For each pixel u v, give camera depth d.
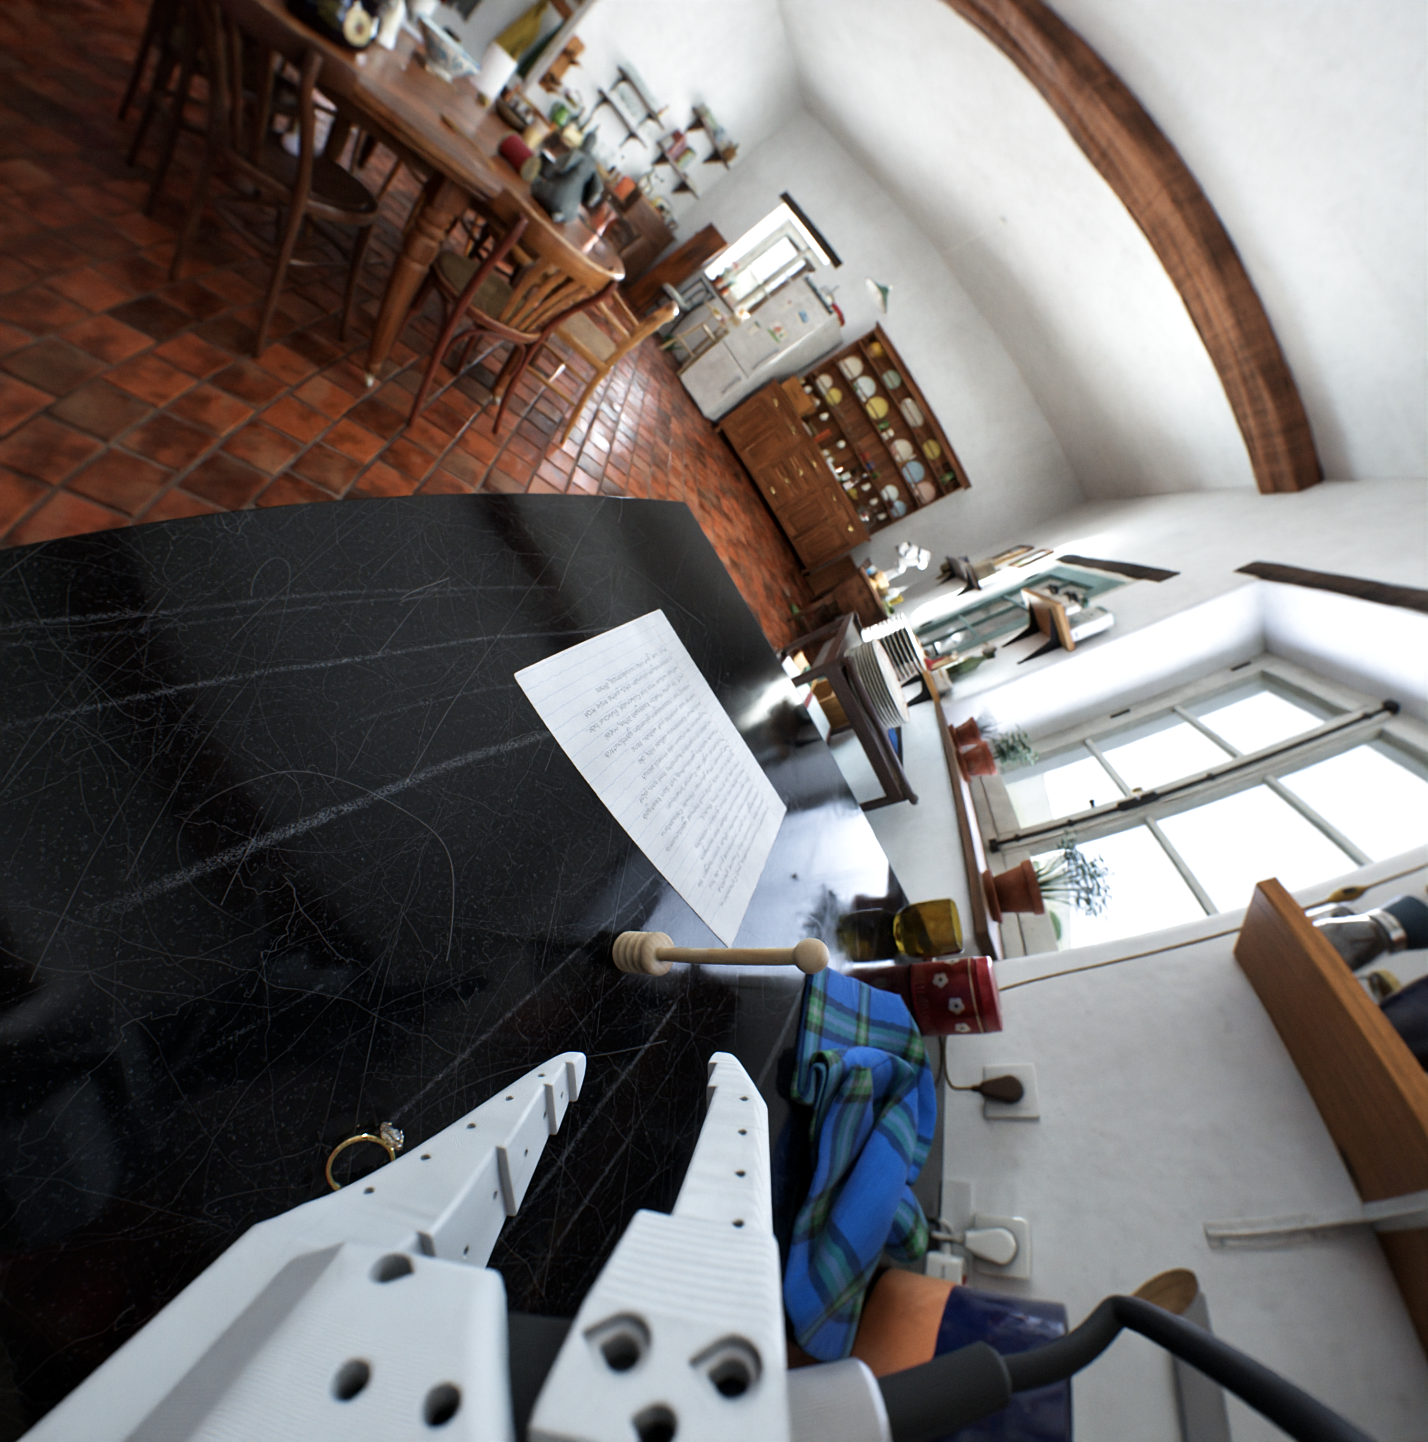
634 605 0.271
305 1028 0.064
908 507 3.994
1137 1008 0.372
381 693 0.119
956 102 1.051
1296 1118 0.154
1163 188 0.624
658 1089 0.145
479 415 1.183
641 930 0.180
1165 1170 0.207
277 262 0.384
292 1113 0.051
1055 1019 0.438
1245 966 0.297
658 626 0.285
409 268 0.563
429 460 0.959
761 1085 0.193
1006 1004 0.506
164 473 0.361
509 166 0.585
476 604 0.166
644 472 2.142
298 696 0.093
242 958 0.059
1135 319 1.332
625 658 0.244
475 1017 0.105
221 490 0.463
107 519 0.278
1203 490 1.639
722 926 0.226
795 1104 0.207
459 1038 0.097
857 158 2.219
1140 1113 0.271
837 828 0.427
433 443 0.982
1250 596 0.816
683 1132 0.142
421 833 0.116
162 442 0.352
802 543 4.166
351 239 0.751
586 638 0.222
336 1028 0.071
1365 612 0.449
